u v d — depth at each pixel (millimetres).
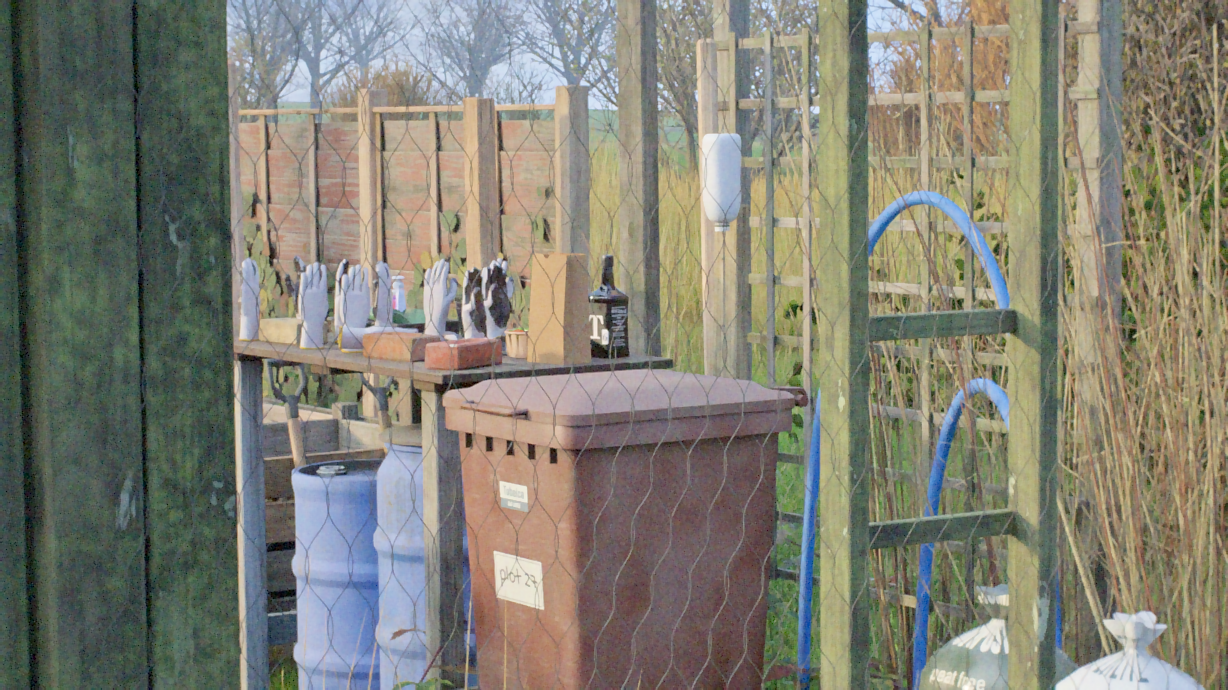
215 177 1718
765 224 7348
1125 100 23295
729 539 6337
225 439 1733
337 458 8602
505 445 6286
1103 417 6095
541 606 6253
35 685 1720
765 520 6389
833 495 4733
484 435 6363
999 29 6538
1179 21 21463
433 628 6896
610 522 6147
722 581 6339
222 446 1733
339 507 7530
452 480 6866
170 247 1706
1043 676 4938
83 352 1680
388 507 7158
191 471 1723
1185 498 6035
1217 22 22334
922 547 6734
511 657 6395
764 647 6443
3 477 1688
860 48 4643
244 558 7824
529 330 7060
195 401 1721
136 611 1709
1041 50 4841
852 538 4702
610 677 6194
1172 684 5466
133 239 1692
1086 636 6401
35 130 1666
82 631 1691
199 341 1720
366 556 7524
